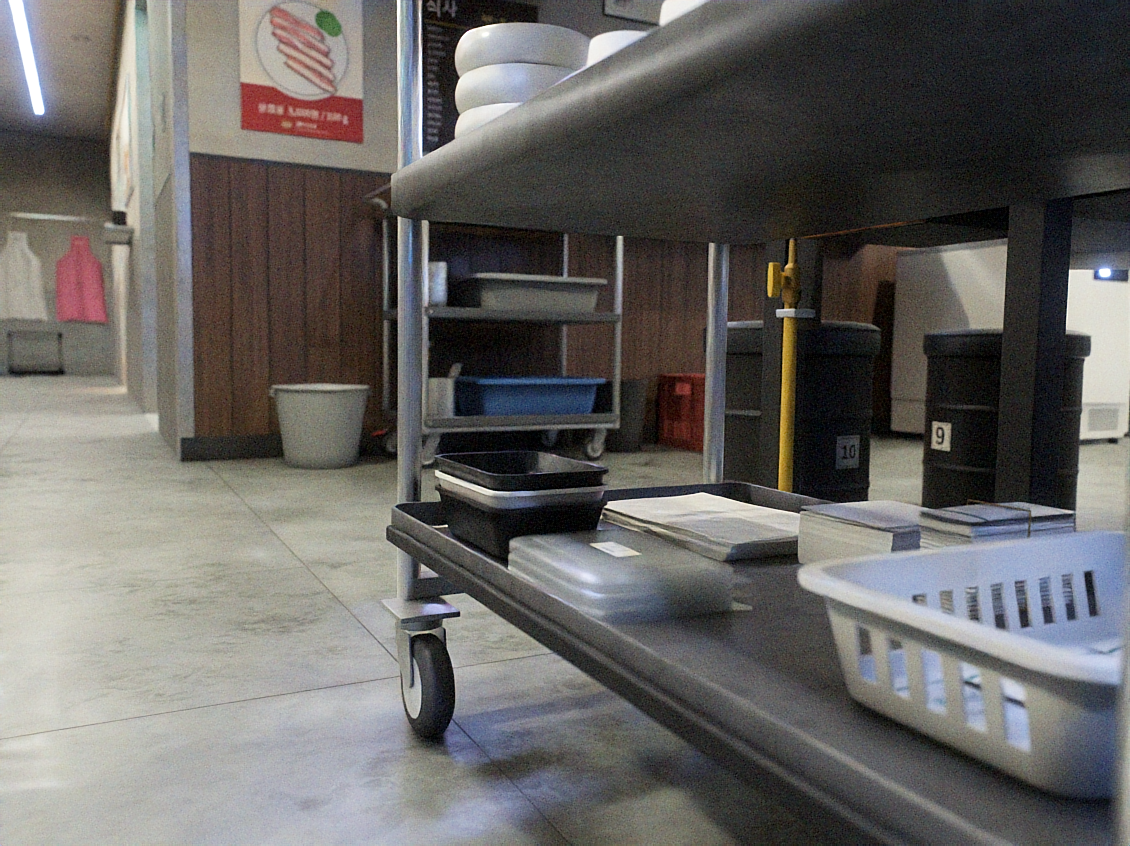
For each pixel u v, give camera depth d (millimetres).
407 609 948
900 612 447
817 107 493
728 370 1785
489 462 979
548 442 3583
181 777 849
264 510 2198
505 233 3535
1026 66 421
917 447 3901
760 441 1577
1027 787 418
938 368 2123
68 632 1265
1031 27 372
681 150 602
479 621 1334
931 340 2131
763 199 792
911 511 830
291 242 3184
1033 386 1122
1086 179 690
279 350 3191
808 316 1453
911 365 4262
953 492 2086
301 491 2488
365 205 3289
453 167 764
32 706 1011
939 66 422
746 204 820
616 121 534
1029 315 1125
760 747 424
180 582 1531
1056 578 612
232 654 1181
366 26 3248
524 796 819
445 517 990
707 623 654
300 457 2935
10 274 10129
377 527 2011
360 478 2745
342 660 1163
